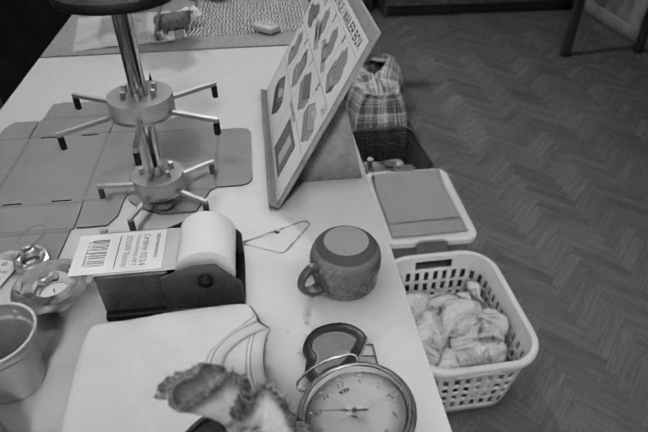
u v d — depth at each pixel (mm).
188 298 692
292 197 915
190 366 603
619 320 1672
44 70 1334
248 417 345
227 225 720
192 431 454
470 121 2680
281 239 829
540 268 1855
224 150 1029
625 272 1839
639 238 1980
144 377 594
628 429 1385
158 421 548
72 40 1496
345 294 717
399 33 3654
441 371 1242
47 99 1207
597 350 1582
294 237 833
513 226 2034
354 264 693
